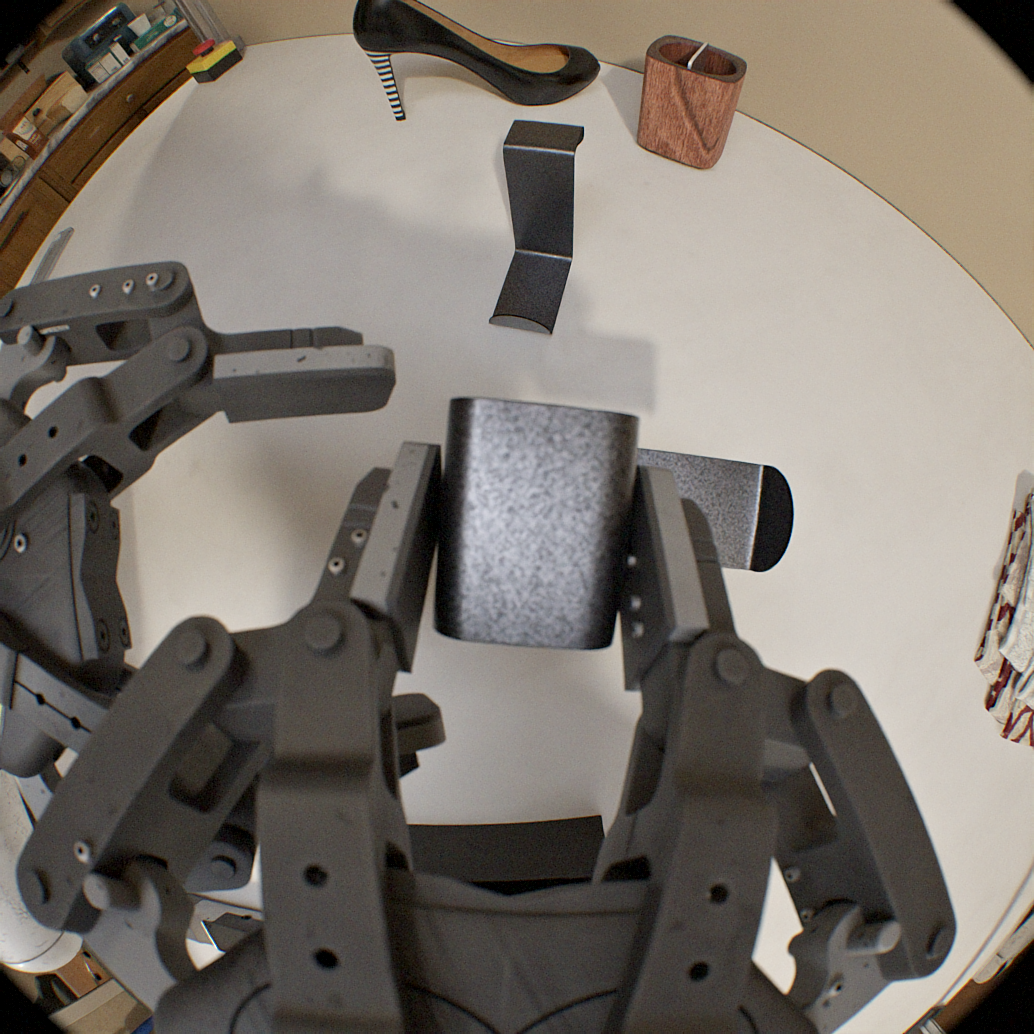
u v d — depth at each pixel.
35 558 0.058
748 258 0.286
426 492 0.080
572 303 0.293
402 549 0.070
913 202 0.257
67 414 0.060
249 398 0.088
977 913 0.161
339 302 0.312
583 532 0.078
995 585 0.230
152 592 0.298
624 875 0.056
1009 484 0.238
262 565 0.290
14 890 0.069
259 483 0.298
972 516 0.241
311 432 0.299
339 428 0.297
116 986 0.592
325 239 0.324
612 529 0.078
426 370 0.296
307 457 0.297
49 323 0.062
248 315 0.321
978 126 0.121
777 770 0.060
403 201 0.321
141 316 0.074
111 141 0.827
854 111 0.219
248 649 0.060
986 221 0.197
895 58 0.132
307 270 0.321
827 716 0.052
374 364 0.091
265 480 0.298
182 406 0.087
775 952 0.209
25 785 0.050
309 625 0.057
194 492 0.304
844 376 0.267
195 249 0.345
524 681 0.264
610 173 0.307
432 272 0.307
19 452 0.054
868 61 0.156
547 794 0.252
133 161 0.415
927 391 0.258
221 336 0.083
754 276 0.284
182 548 0.299
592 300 0.292
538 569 0.079
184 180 0.374
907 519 0.249
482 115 0.332
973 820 0.197
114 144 0.849
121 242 0.373
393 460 0.290
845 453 0.261
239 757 0.061
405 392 0.295
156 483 0.310
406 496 0.077
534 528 0.078
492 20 0.326
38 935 0.062
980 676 0.222
